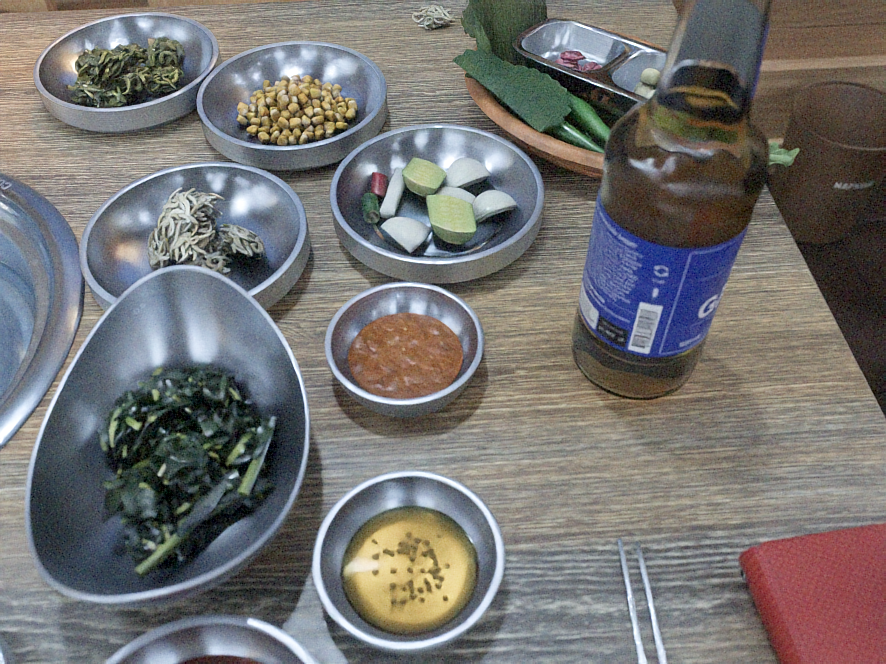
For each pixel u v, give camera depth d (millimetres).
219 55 627
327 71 634
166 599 316
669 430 433
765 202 549
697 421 437
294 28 695
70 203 552
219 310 430
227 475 397
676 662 356
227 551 378
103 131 597
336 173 530
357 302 463
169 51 634
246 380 435
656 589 377
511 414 440
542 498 407
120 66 605
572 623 367
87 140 596
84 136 599
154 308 427
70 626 367
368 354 456
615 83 573
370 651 360
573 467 419
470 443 428
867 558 364
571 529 397
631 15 706
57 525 372
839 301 1463
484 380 455
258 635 344
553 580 380
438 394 419
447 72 651
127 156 584
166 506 376
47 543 356
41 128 606
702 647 360
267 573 383
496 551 365
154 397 412
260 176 532
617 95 561
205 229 493
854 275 1504
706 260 363
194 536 382
